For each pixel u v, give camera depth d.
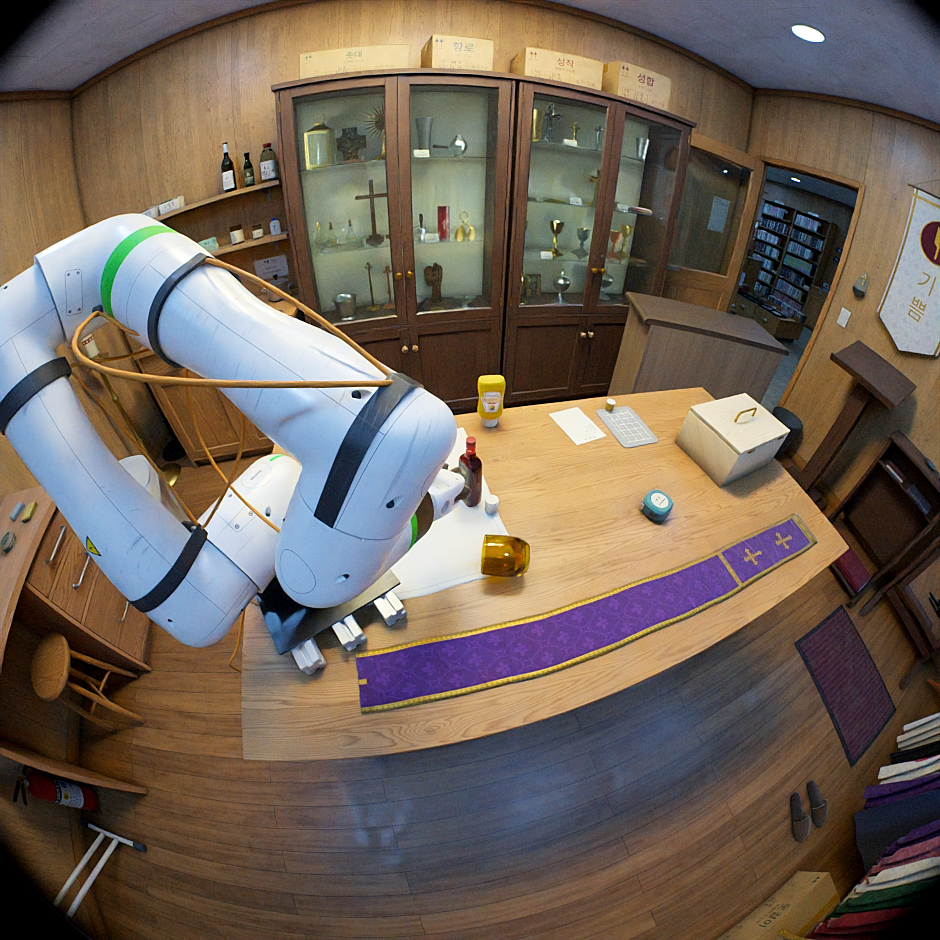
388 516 0.263
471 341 2.085
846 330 1.577
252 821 0.702
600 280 1.988
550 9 1.026
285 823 0.733
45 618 0.621
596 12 1.017
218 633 0.347
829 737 0.841
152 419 2.036
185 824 0.587
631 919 0.477
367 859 0.688
